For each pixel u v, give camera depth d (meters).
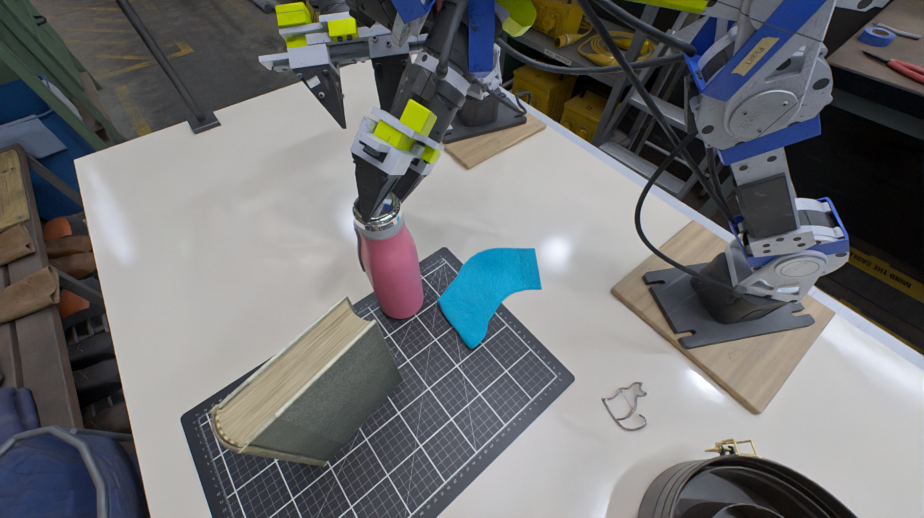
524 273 0.570
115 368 1.099
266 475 0.410
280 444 0.293
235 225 0.634
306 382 0.281
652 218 0.641
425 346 0.500
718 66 0.281
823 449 0.427
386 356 0.376
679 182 1.284
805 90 0.254
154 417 0.449
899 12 0.922
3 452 0.491
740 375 0.465
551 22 1.498
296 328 0.519
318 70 0.368
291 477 0.409
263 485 0.404
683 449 0.427
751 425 0.442
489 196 0.674
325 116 0.826
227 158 0.740
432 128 0.326
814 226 0.371
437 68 0.281
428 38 0.310
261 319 0.527
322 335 0.304
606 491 0.403
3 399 0.733
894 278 1.232
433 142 0.328
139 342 0.507
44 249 1.065
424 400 0.458
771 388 0.456
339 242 0.611
